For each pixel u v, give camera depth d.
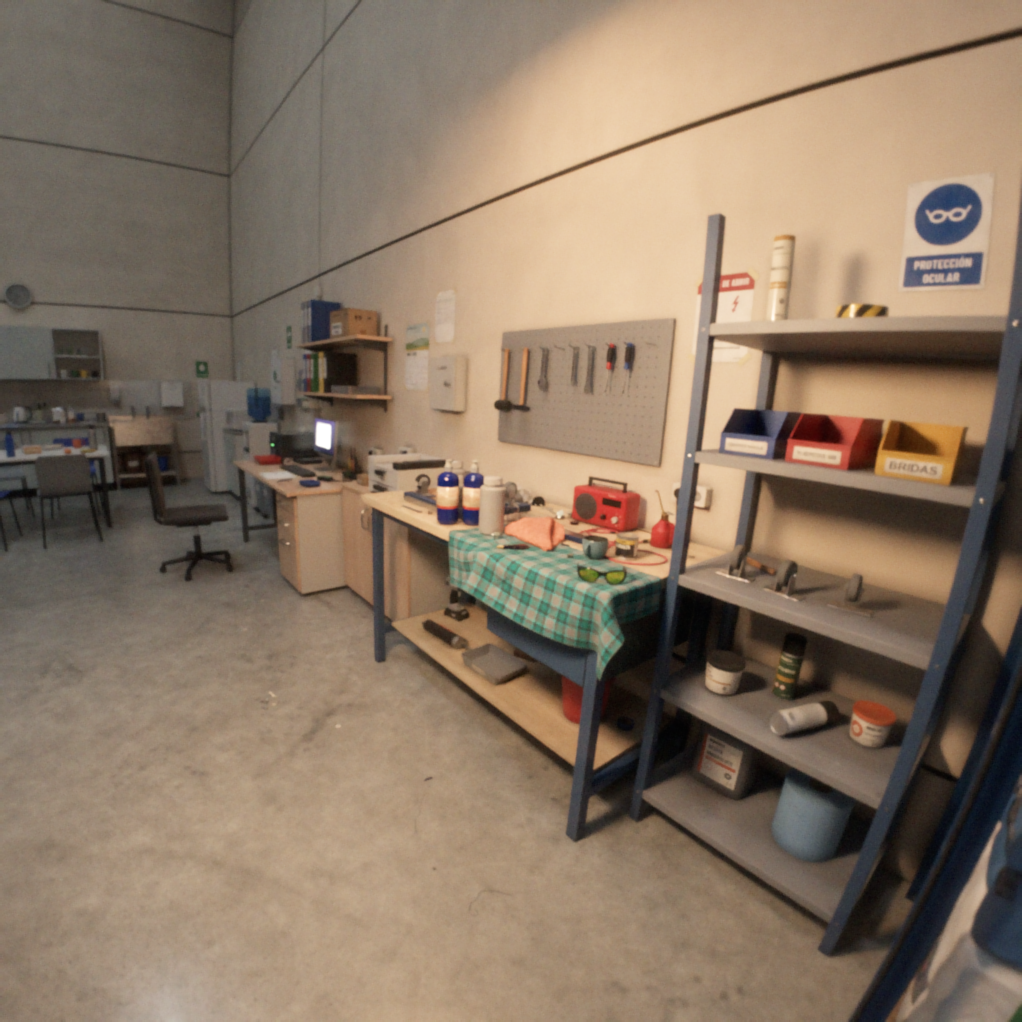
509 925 1.289
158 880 1.324
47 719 1.954
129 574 3.608
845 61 1.269
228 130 6.631
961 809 0.617
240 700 2.234
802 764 1.208
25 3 4.860
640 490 2.057
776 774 1.706
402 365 3.450
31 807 1.502
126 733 1.936
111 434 6.203
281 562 3.640
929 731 1.286
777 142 1.467
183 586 3.463
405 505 2.241
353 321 3.497
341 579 3.555
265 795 1.699
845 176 1.336
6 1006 0.912
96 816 1.514
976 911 0.673
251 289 6.294
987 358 1.144
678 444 1.897
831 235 1.395
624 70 1.848
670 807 1.557
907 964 0.666
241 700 2.235
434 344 3.115
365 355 3.879
